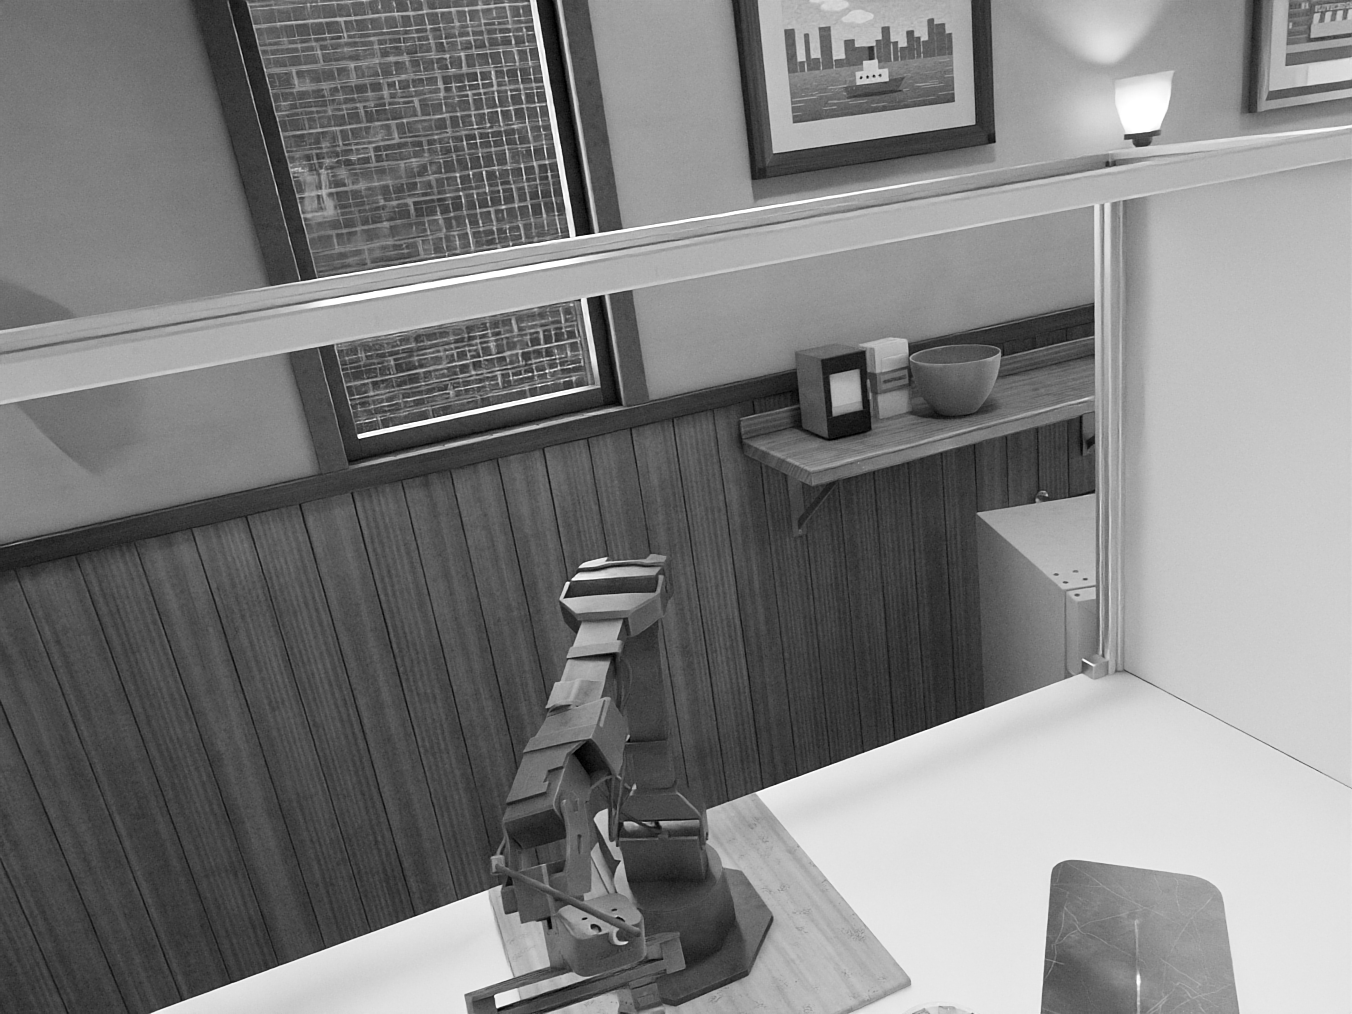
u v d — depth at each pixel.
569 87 1.817
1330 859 1.097
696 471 2.083
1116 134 2.258
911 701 2.465
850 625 2.335
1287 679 1.252
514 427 1.945
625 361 1.951
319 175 3.781
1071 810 1.236
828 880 1.165
